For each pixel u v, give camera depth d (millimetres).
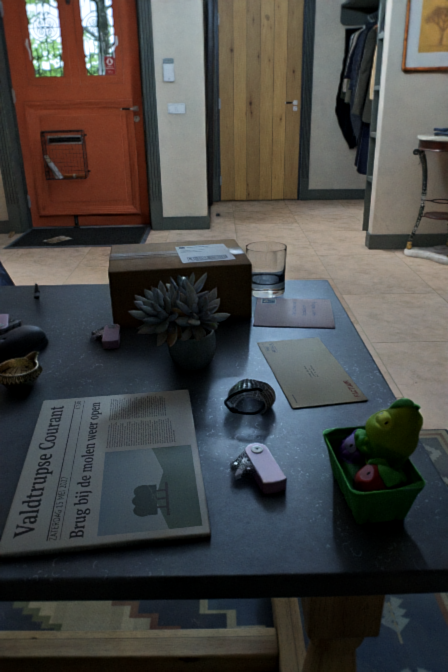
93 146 5005
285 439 695
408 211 4313
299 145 6173
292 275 3833
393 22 3774
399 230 4374
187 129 4790
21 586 500
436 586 506
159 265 1010
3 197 5008
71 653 1129
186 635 1166
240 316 1052
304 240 4708
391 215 4325
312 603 611
